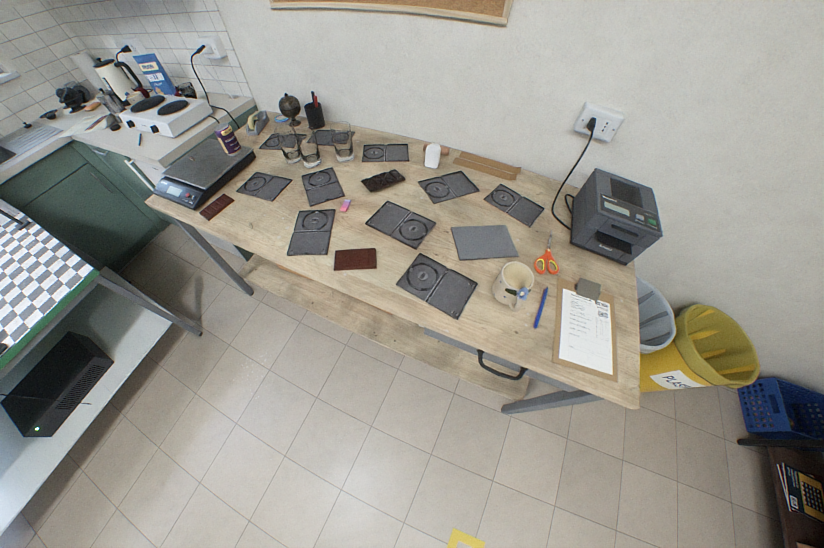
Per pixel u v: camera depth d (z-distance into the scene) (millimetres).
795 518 839
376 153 989
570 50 612
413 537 996
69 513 965
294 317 1540
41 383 971
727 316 969
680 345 952
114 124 1141
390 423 1250
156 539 946
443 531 1007
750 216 692
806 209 596
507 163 988
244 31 925
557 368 572
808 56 403
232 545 957
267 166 966
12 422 969
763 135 538
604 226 652
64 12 1141
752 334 1022
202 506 1027
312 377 1362
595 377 558
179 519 993
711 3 423
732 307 973
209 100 1218
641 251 653
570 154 844
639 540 947
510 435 1211
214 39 961
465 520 1027
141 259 1773
